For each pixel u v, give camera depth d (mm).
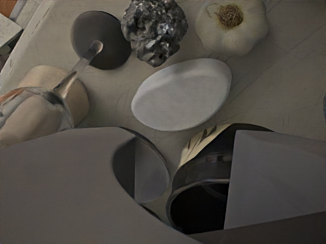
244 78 292
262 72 283
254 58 277
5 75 383
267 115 308
